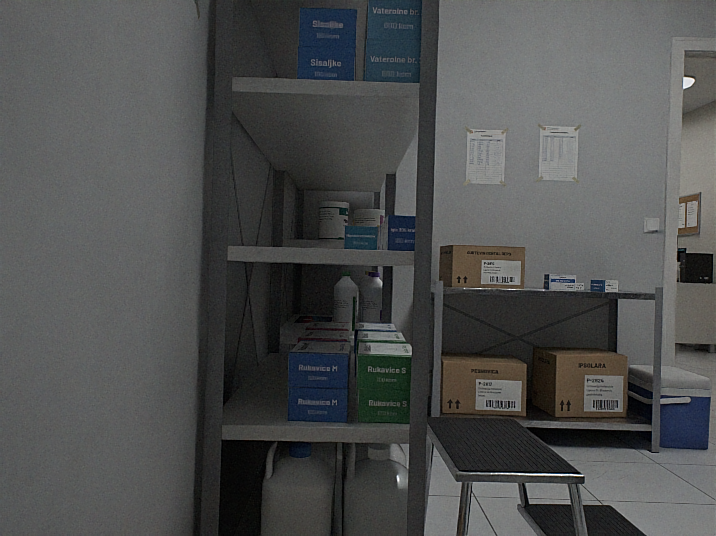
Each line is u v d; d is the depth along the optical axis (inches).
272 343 86.50
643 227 130.39
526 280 129.99
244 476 71.82
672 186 130.12
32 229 21.88
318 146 68.24
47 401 23.39
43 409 23.10
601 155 130.31
